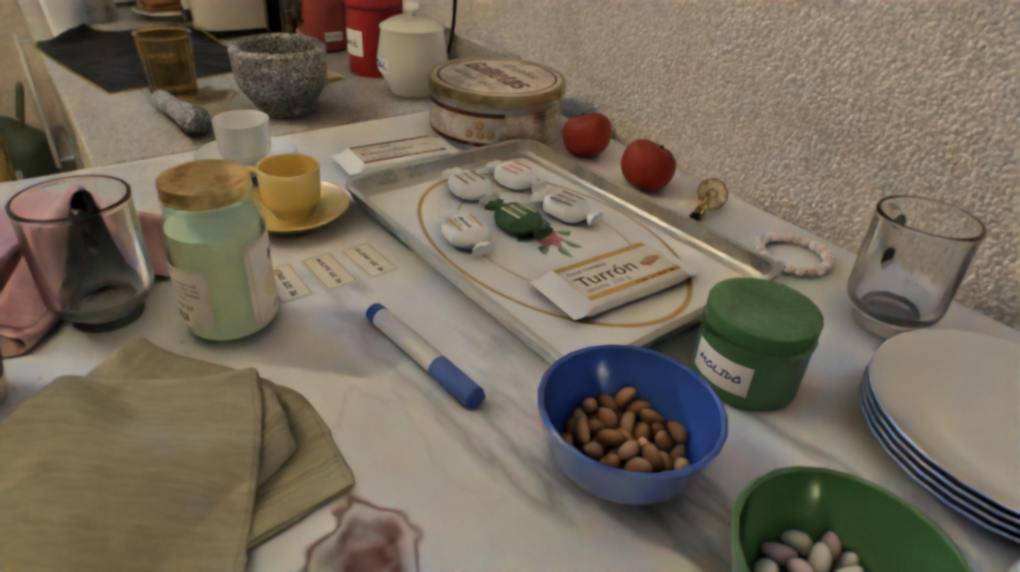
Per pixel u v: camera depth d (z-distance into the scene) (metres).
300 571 0.354
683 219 0.686
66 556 0.327
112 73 1.055
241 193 0.459
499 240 0.662
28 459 0.353
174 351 0.499
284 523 0.375
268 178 0.627
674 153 0.873
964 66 0.578
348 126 0.916
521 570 0.361
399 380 0.485
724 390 0.478
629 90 0.907
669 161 0.754
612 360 0.446
